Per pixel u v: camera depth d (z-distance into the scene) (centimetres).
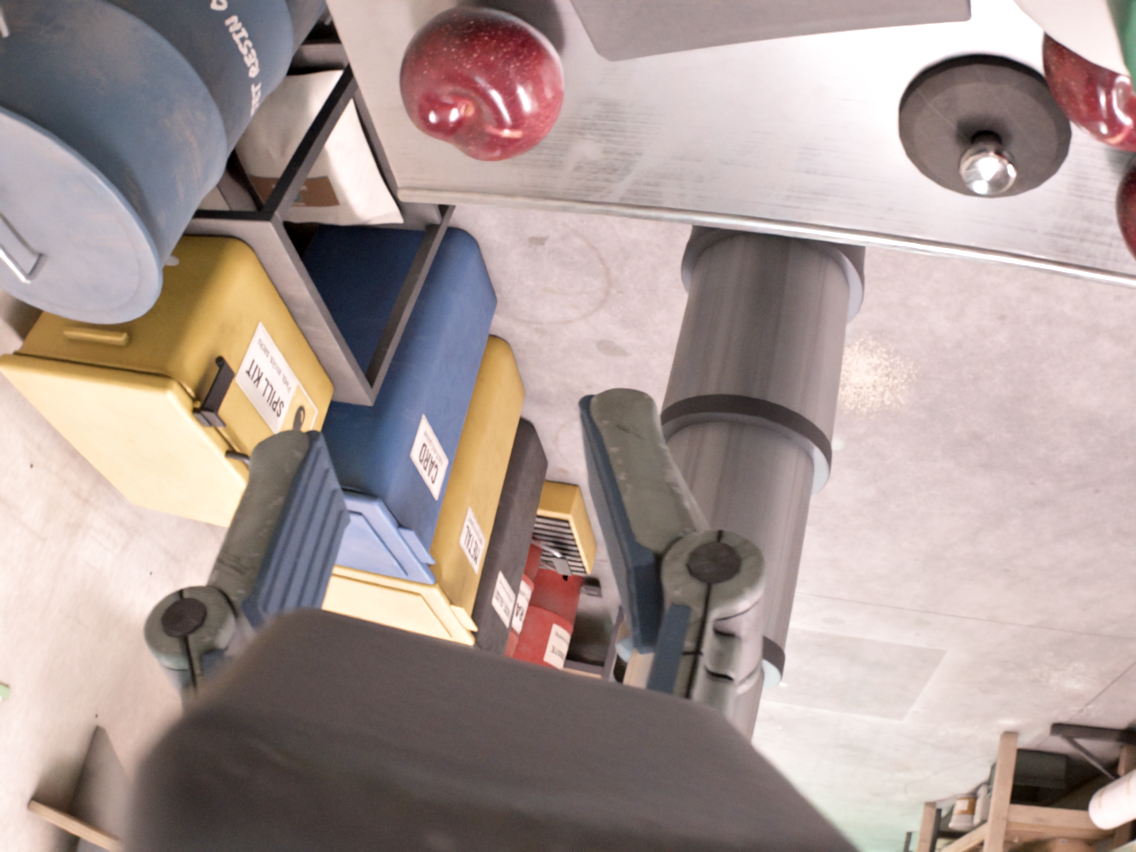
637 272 189.9
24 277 100.1
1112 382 175.8
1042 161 31.5
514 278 201.8
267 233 127.6
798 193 38.0
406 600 196.7
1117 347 166.8
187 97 98.2
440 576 194.2
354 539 172.6
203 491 142.1
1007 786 373.6
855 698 388.5
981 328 175.1
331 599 212.4
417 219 180.3
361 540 172.0
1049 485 214.2
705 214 40.4
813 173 36.8
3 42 86.0
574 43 34.3
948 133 31.9
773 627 66.0
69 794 152.8
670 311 198.0
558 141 39.1
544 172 40.9
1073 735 357.8
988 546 247.6
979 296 167.8
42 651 145.2
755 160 37.1
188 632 13.8
